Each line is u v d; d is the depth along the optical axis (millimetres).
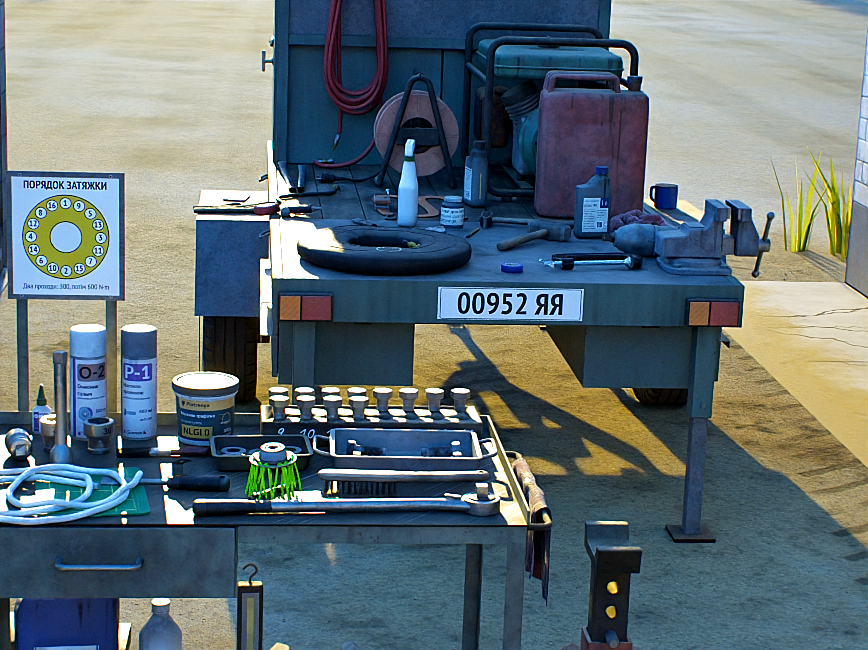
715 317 5093
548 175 6018
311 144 7017
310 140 7013
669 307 5108
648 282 5105
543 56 6272
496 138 6656
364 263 5046
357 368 5247
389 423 3341
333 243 5202
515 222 5865
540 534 3224
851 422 6551
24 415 3409
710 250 5259
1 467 3159
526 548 3206
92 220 3339
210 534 2926
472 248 5495
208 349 6223
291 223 5791
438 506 3008
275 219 5849
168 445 3316
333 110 6994
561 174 6015
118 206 3337
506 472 3214
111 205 3335
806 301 8506
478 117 6708
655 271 5258
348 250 5091
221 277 6077
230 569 2943
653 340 5308
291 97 6968
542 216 6066
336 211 6037
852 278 8856
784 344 7667
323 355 5229
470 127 7057
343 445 3302
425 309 5046
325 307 4986
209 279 6071
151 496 3040
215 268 6081
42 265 3349
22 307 3366
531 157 6354
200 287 6063
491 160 7094
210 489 3071
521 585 2998
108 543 2914
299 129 6999
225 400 3309
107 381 3413
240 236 6112
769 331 7884
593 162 6014
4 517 2887
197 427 3306
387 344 5239
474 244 5558
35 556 2908
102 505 2945
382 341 5235
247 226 6122
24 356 3388
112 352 3401
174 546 2926
